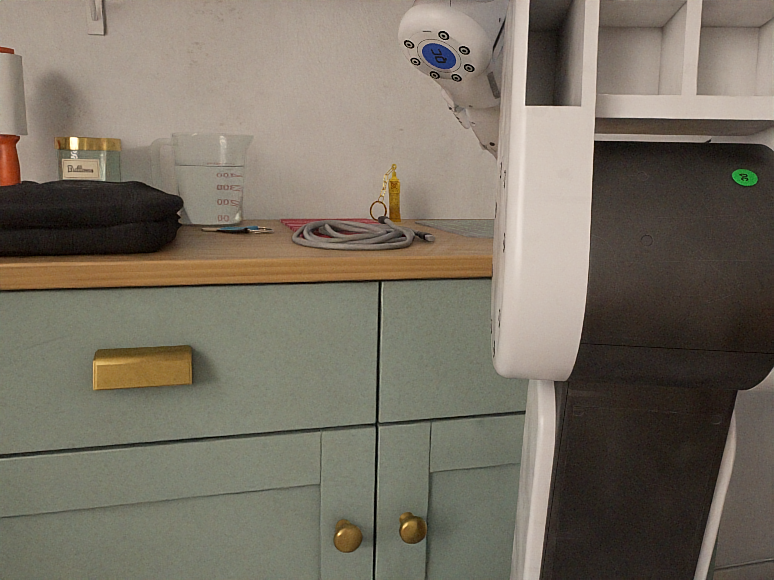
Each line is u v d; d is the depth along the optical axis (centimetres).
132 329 65.5
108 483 67.8
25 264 61.1
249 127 105.3
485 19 52.3
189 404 68.4
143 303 65.4
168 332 66.5
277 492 73.4
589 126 37.4
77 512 68.2
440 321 73.8
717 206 37.1
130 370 64.2
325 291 69.8
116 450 67.4
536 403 48.6
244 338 68.6
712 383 41.1
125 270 63.4
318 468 73.4
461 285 73.7
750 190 37.4
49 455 65.8
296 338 70.0
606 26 43.4
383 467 75.4
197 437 69.3
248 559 74.0
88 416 66.0
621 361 39.8
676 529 47.6
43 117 97.7
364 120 109.8
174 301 66.1
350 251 73.2
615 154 40.0
